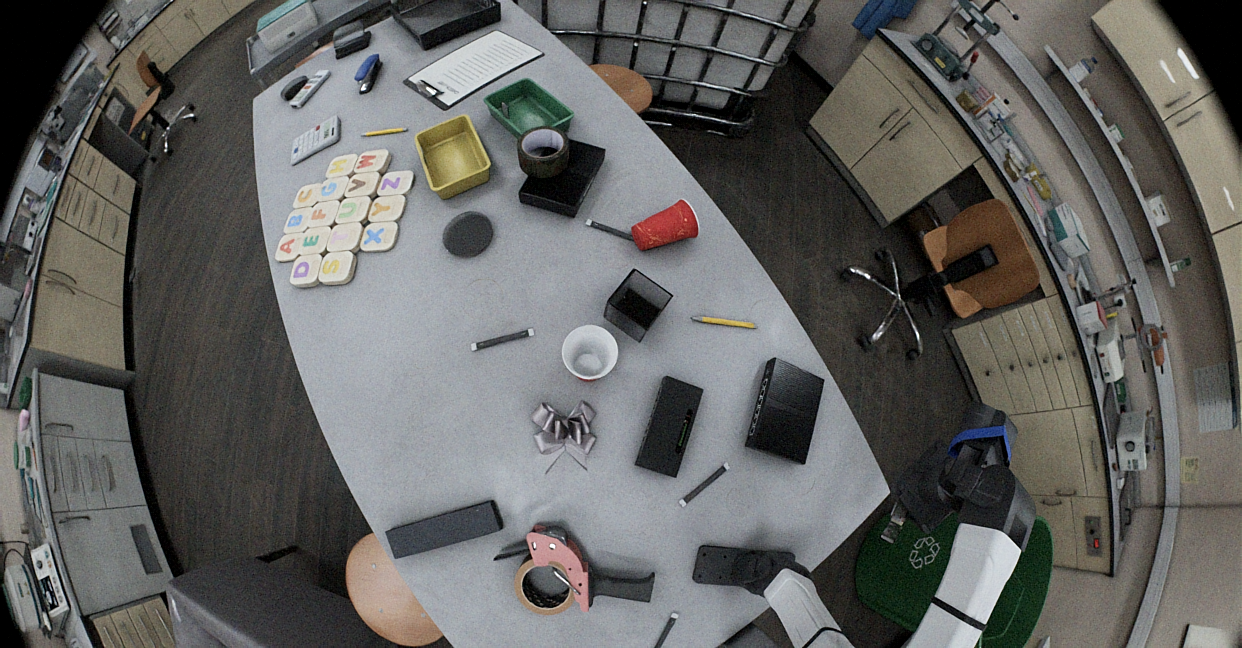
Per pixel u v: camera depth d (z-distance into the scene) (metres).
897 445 1.645
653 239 0.650
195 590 0.529
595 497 0.628
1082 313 0.918
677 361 0.677
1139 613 0.574
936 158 1.215
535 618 0.586
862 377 1.652
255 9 1.359
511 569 0.592
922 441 1.677
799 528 0.676
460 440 0.606
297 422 1.244
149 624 0.574
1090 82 0.470
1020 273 0.806
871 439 1.621
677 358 0.678
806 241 1.698
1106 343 0.889
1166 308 0.614
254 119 0.586
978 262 0.922
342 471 0.563
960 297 1.225
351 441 0.572
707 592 0.635
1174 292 0.536
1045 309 1.081
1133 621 0.598
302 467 1.227
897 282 1.608
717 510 0.656
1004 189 0.997
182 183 1.171
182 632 0.460
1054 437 1.254
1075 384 1.053
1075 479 1.163
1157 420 0.808
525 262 0.658
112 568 0.515
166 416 1.072
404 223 0.631
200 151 1.212
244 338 1.225
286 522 1.180
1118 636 0.637
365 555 0.791
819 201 1.753
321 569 1.185
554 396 0.638
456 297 0.632
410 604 0.796
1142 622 0.523
